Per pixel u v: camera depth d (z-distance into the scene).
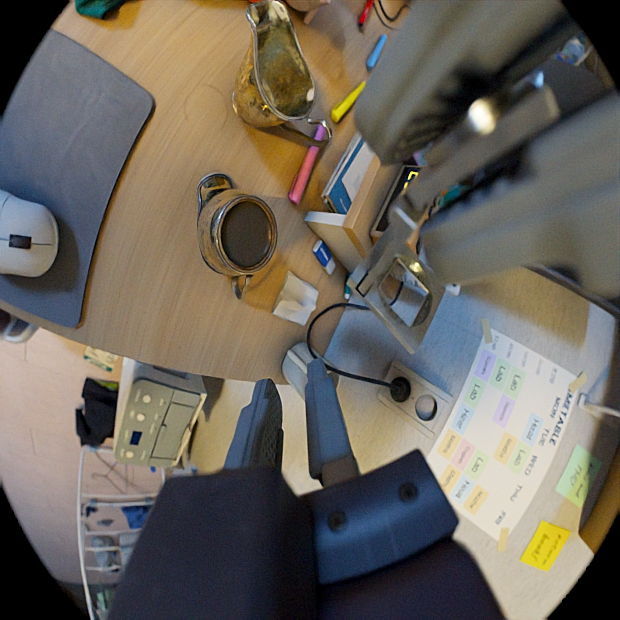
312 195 0.283
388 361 0.363
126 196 0.124
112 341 0.144
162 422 0.412
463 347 0.281
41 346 0.326
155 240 0.157
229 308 0.244
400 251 0.076
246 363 0.291
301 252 0.304
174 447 0.446
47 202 0.066
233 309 0.249
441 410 0.250
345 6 0.182
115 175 0.108
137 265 0.150
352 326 0.437
